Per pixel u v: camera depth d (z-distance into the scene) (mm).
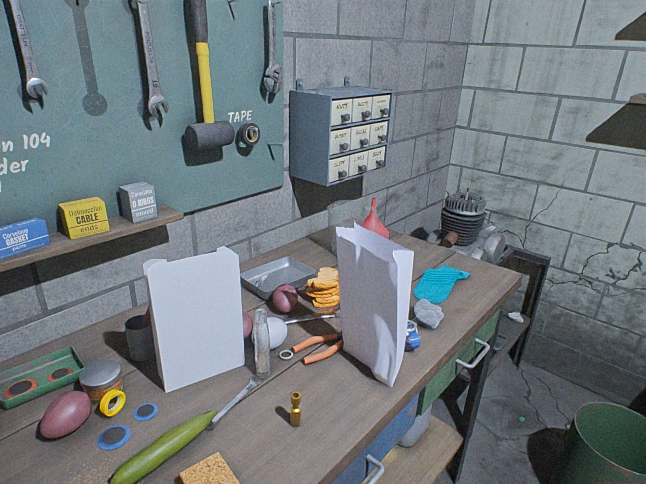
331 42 1278
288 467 652
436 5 1634
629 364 1883
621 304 1831
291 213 1373
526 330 2077
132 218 893
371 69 1460
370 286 752
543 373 2124
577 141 1760
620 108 1635
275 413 745
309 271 1169
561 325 2025
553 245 1942
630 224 1725
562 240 1910
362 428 722
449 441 1474
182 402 760
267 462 658
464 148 2077
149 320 853
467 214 1589
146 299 1067
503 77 1870
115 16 809
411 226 2035
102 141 859
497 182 2022
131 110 883
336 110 1156
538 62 1766
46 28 735
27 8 708
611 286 1838
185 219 1083
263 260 1256
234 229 1214
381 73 1505
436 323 972
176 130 971
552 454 1701
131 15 829
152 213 923
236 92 1059
